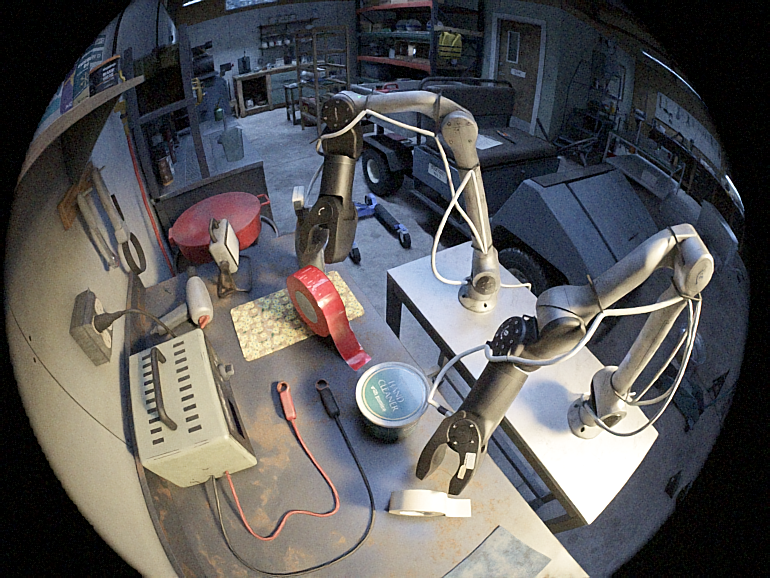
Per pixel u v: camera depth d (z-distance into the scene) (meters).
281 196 3.041
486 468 0.517
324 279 0.659
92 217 0.467
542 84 3.738
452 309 0.820
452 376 1.437
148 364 0.486
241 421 0.544
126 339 0.605
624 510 0.941
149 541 0.269
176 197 1.335
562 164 3.884
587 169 1.685
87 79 0.253
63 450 0.196
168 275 1.304
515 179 2.153
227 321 0.773
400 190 3.082
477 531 0.426
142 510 0.324
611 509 0.980
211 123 2.175
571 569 0.313
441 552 0.403
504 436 1.400
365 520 0.454
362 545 0.418
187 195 1.363
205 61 2.106
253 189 1.543
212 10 4.053
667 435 1.185
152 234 1.188
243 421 0.585
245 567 0.361
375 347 0.725
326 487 0.499
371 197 2.696
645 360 0.386
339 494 0.490
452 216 2.209
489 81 2.176
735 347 1.434
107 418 0.386
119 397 0.472
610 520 0.930
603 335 1.804
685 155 4.048
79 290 0.436
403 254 2.383
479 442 0.397
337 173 0.612
